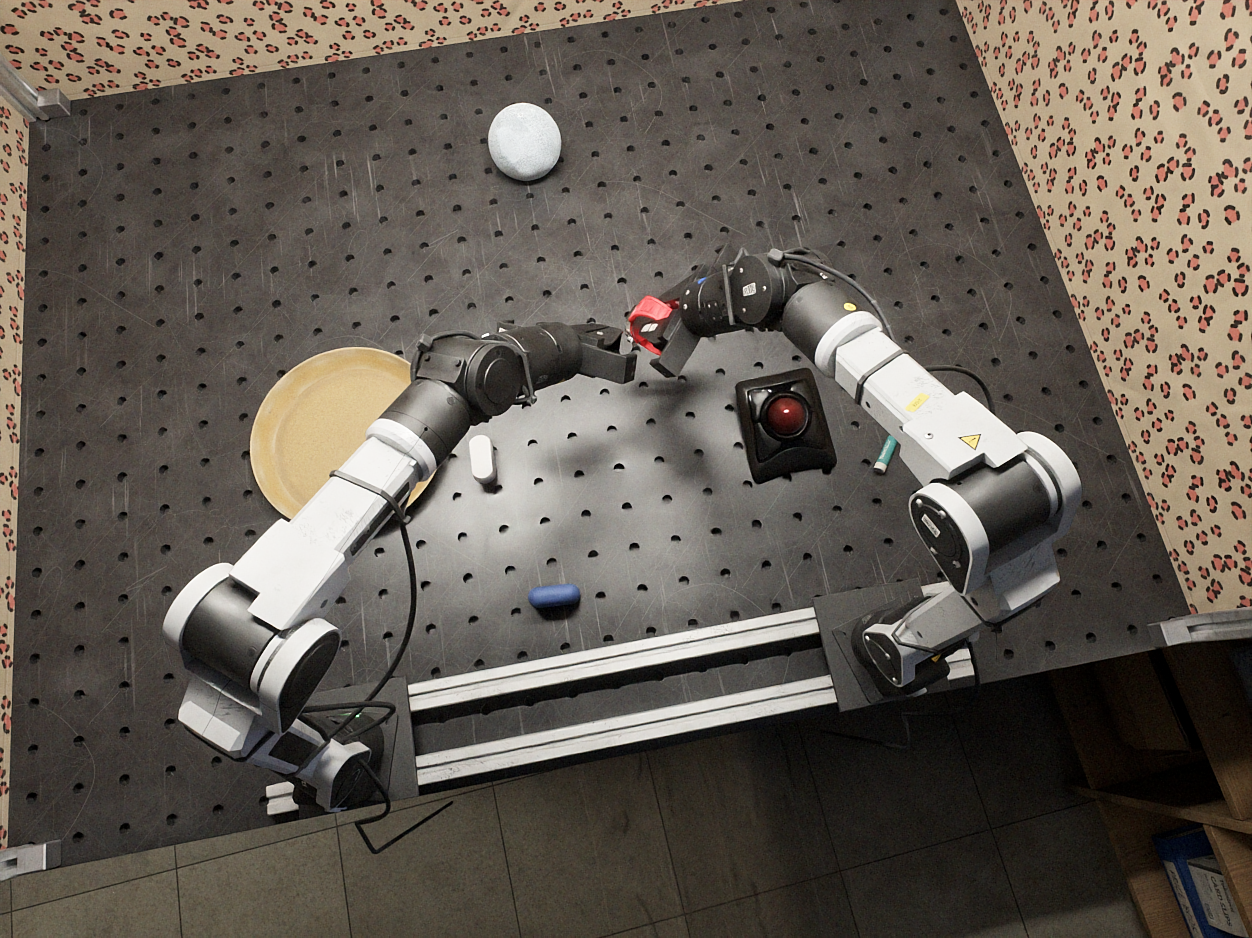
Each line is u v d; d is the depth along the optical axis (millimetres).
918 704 1705
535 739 877
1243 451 832
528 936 1578
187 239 1089
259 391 1026
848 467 998
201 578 509
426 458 578
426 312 1058
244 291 1066
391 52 1178
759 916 1589
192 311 1058
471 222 1097
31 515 979
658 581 957
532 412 1018
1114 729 1577
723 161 1126
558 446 1005
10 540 960
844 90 1161
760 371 1035
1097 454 1004
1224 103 781
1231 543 869
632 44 1184
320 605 527
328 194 1109
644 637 938
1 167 1065
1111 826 1527
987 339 1049
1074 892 1602
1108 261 981
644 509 982
